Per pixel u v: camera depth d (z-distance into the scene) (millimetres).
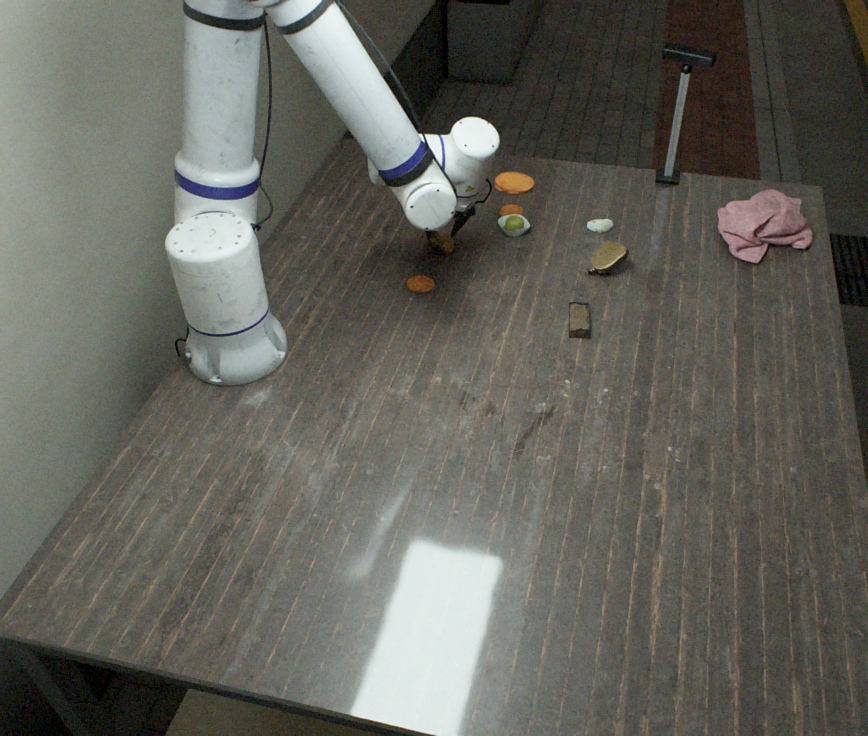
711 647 1195
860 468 1437
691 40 5126
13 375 1618
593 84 4675
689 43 5091
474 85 4693
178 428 1536
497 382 1613
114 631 1230
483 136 1652
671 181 2149
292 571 1302
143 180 1963
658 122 4316
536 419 1538
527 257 1924
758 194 2021
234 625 1234
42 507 1759
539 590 1269
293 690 1158
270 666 1185
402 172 1491
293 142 2804
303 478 1442
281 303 1811
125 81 1842
